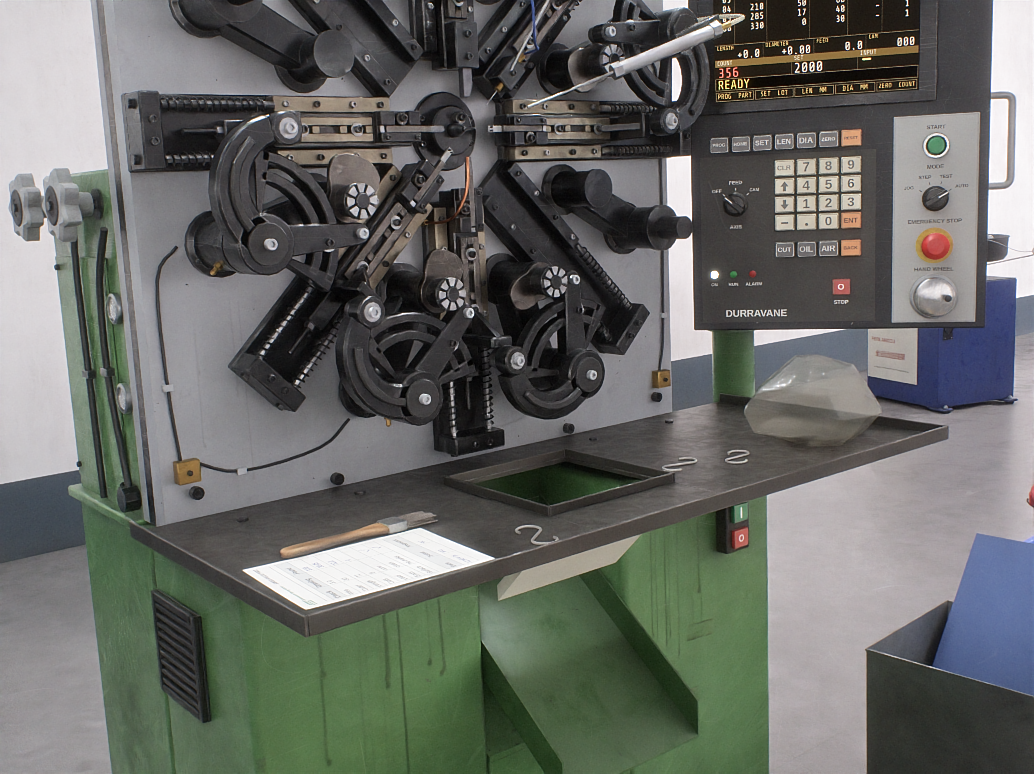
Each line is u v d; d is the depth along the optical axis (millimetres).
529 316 1590
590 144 1665
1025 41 7570
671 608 1605
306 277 1297
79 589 3519
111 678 1588
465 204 1481
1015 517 3803
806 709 2500
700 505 1282
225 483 1377
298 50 1330
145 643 1452
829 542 3633
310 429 1442
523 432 1663
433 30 1460
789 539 3682
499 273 1569
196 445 1348
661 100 1616
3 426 3781
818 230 1758
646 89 1596
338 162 1326
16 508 3834
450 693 1372
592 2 1660
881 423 1675
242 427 1383
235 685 1234
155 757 1484
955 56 1661
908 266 1728
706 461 1510
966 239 1698
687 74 1625
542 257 1612
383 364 1371
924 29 1662
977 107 1665
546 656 1474
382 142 1404
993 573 2101
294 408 1366
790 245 1769
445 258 1434
